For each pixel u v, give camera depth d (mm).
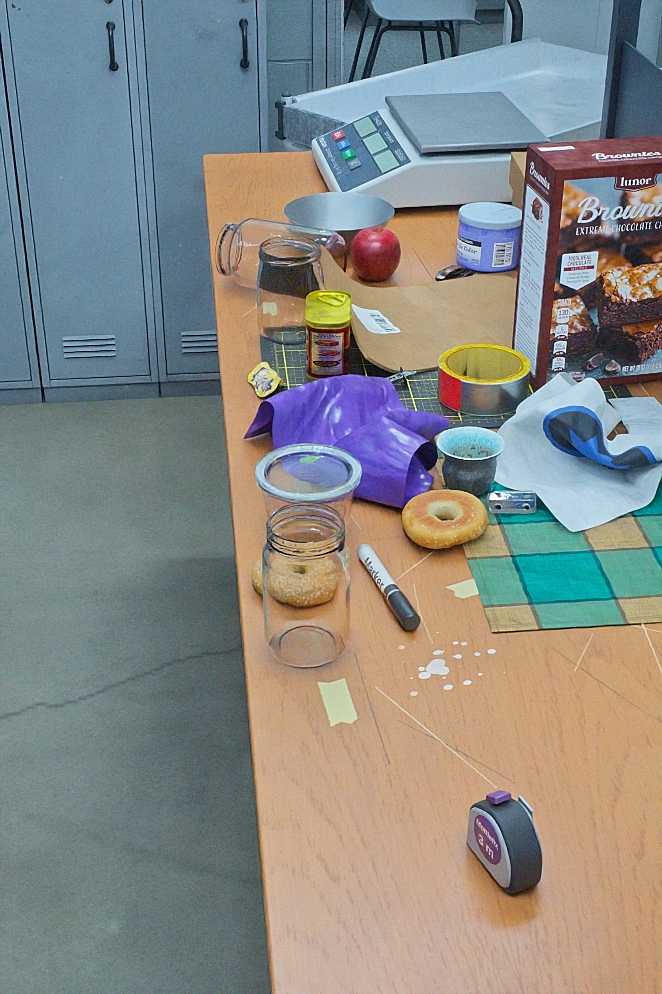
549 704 1201
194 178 3320
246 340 1843
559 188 1570
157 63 3172
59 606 2825
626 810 1090
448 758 1142
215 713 2539
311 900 1011
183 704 2560
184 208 3356
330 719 1182
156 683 2613
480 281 2006
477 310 1914
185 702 2565
